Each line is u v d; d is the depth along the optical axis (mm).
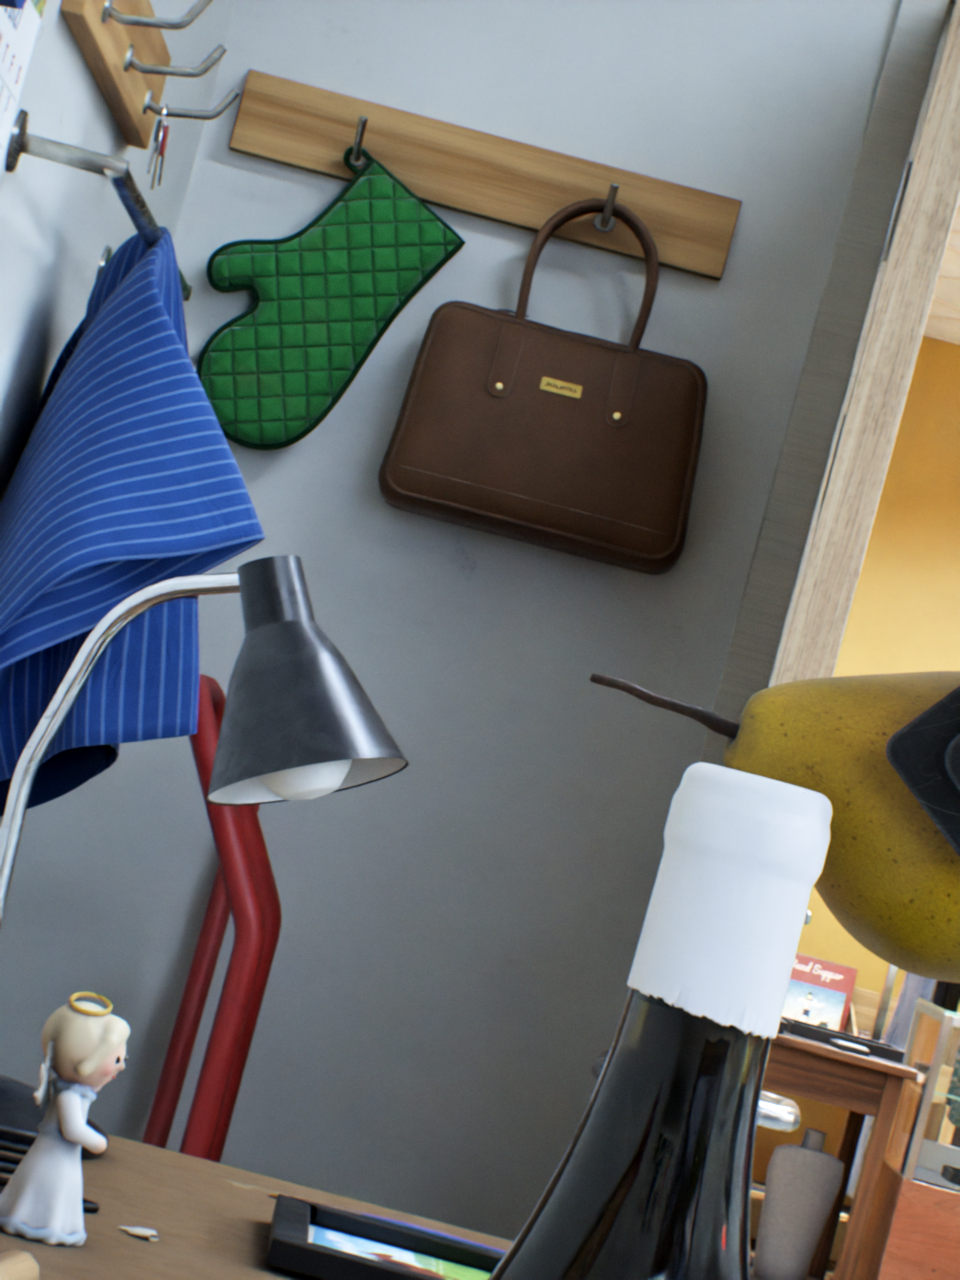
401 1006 3686
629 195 3699
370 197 3665
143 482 2732
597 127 3719
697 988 712
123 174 2528
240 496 2751
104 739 2794
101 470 2735
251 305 3709
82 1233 1967
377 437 3706
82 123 2845
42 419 2813
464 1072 3685
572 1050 3687
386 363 3708
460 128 3699
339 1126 3682
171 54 3293
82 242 3025
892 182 3709
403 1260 2189
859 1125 9058
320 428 3705
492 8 3722
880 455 2781
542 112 3719
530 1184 3682
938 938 742
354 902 3689
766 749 753
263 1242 2165
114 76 2816
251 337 3658
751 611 3692
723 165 3719
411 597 3701
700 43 3723
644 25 3723
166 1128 3588
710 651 3702
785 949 718
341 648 3698
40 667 2859
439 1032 3686
